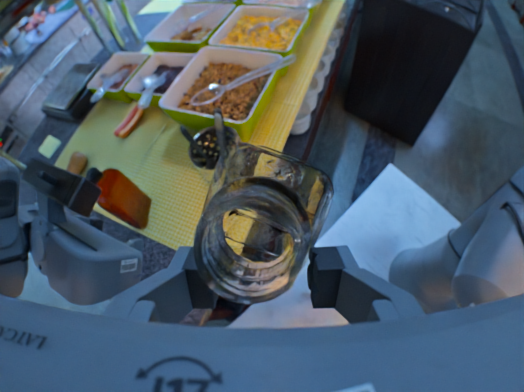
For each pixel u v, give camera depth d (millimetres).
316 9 838
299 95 729
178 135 723
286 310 546
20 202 717
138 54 800
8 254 152
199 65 710
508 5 2489
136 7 2094
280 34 739
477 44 2059
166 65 800
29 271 1586
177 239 596
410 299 63
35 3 521
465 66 1923
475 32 796
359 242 586
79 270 181
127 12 850
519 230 196
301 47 828
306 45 830
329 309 536
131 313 60
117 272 209
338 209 1523
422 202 604
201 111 655
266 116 712
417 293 441
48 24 1512
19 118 1470
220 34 744
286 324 534
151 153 710
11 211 156
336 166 1638
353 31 2188
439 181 1513
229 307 910
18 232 166
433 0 916
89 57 1875
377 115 1622
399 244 572
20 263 162
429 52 1035
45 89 1601
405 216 596
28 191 730
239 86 669
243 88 650
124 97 762
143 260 586
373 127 1729
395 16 1003
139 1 2090
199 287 84
